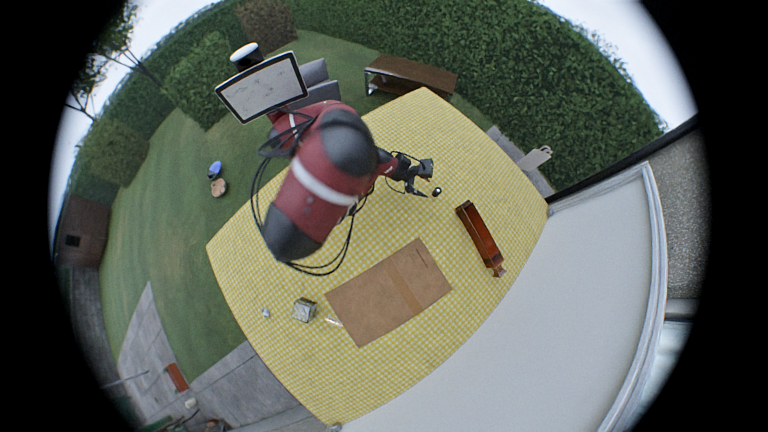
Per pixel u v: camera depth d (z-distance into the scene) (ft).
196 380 2.744
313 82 5.078
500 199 2.571
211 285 4.382
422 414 1.118
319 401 1.562
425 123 3.007
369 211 2.478
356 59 8.265
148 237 4.644
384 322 2.015
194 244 4.805
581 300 0.864
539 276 1.729
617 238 0.772
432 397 1.310
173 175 5.894
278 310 2.014
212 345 3.595
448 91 5.276
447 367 1.675
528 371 0.809
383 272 2.219
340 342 1.921
